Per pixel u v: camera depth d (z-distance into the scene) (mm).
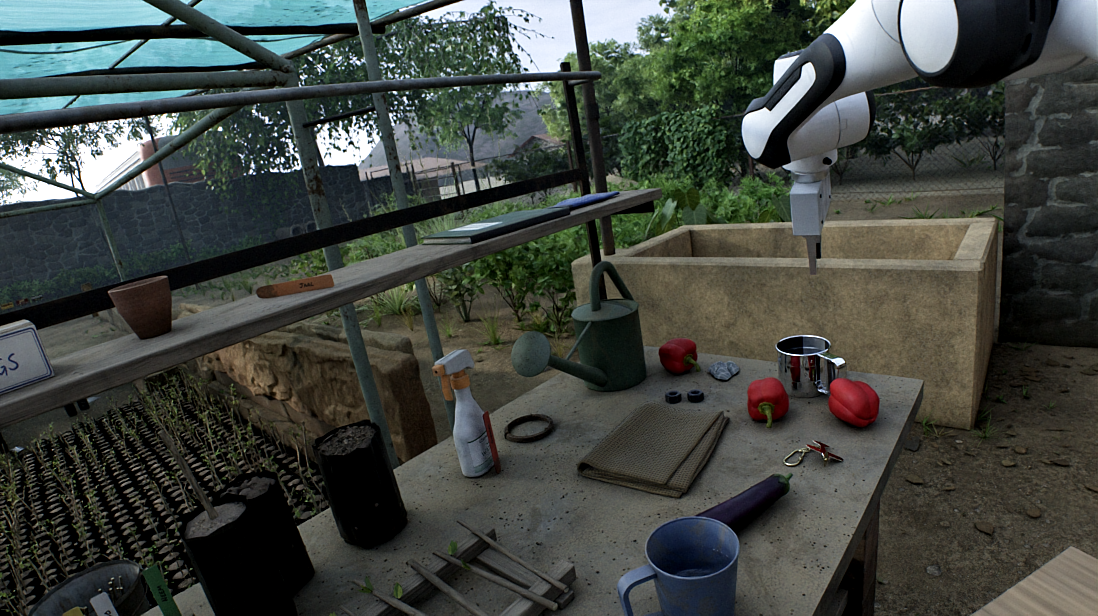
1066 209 2443
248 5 3143
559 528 823
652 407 1076
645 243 3456
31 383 538
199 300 9247
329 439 856
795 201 872
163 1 1449
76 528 2436
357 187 16038
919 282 2113
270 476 772
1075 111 2310
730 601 574
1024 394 2280
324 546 864
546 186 1285
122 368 558
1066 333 2585
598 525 814
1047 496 1704
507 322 4802
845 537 694
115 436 3612
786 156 746
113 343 670
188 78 1517
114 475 3240
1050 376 2390
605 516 832
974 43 348
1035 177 2490
